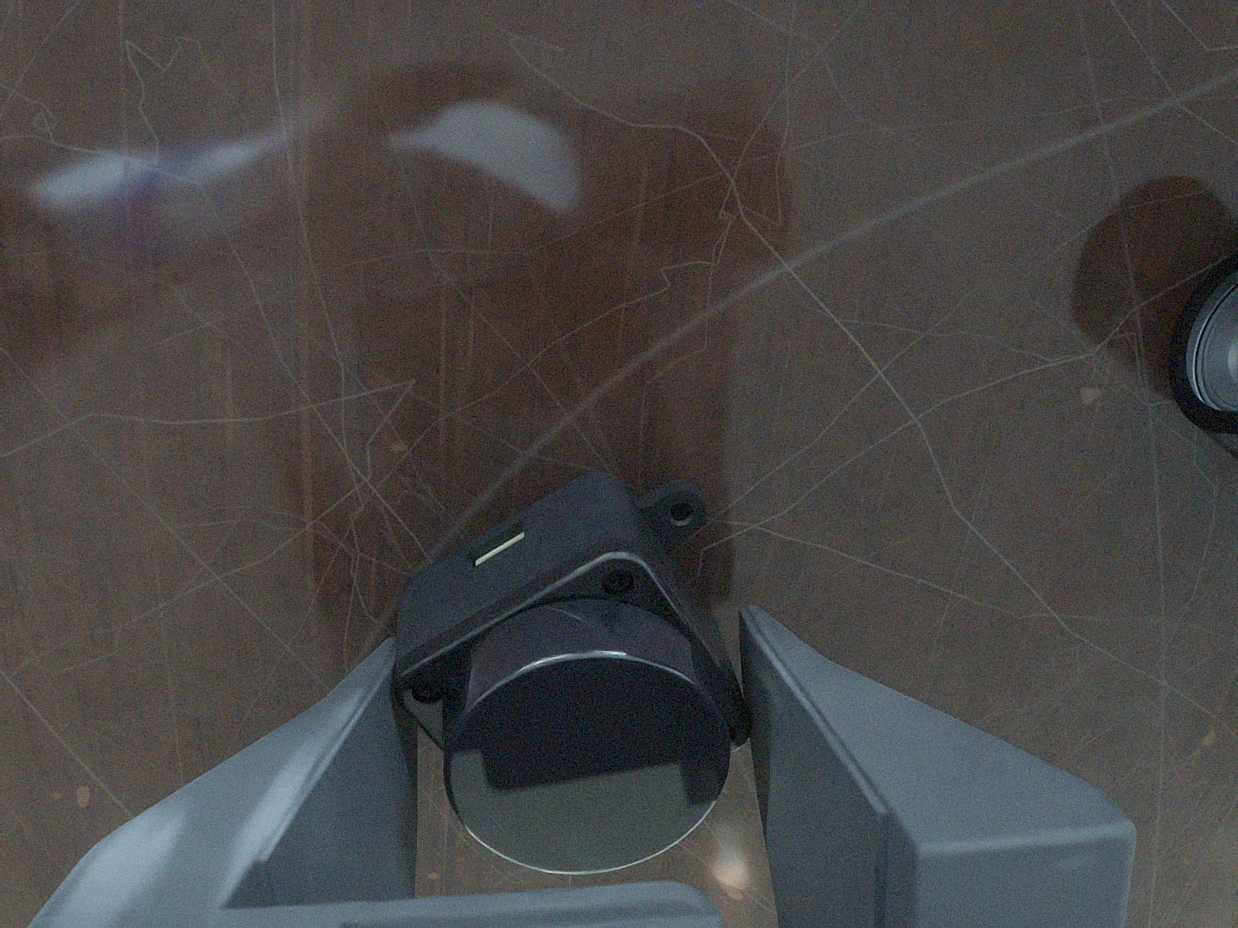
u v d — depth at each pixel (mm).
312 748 128
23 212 130
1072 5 114
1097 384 147
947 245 136
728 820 199
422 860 202
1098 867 89
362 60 121
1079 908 91
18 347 142
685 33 119
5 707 179
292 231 134
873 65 121
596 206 133
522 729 140
